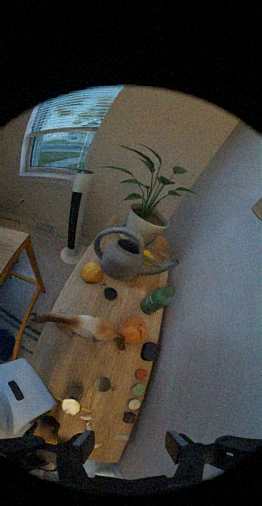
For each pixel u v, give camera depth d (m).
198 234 0.472
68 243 1.195
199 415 0.153
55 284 1.207
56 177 0.818
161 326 0.497
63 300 0.393
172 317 0.451
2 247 0.428
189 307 0.381
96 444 0.195
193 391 0.211
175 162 0.601
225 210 0.318
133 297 0.482
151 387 0.356
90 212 1.165
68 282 0.424
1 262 0.403
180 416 0.190
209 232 0.396
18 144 0.353
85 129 0.424
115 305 0.446
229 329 0.210
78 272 0.452
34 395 0.079
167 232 0.923
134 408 0.297
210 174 0.459
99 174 0.813
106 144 0.561
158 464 0.098
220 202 0.352
